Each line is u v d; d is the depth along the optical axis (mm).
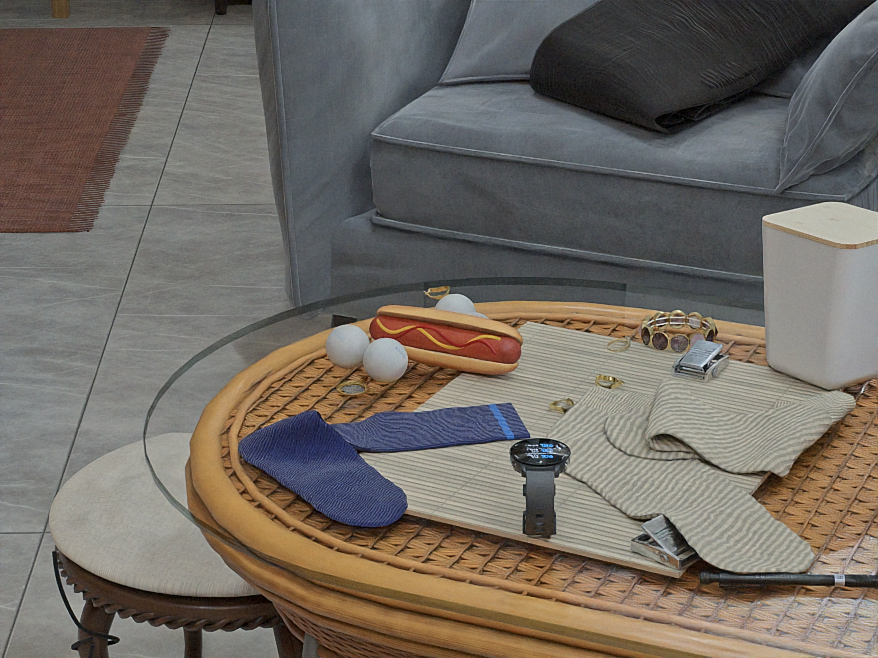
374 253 2959
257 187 3936
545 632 1563
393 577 1609
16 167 4037
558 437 1777
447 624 1596
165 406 3084
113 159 4074
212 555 2062
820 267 1827
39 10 5089
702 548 1587
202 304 3430
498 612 1575
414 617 1606
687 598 1589
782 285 1865
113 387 3145
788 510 1712
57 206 3840
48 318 3383
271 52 2884
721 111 2861
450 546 1667
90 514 2125
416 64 3087
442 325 1919
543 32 2986
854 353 1852
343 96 2930
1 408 3083
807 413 1789
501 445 1778
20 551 2700
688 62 2825
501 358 1878
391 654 1670
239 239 3694
